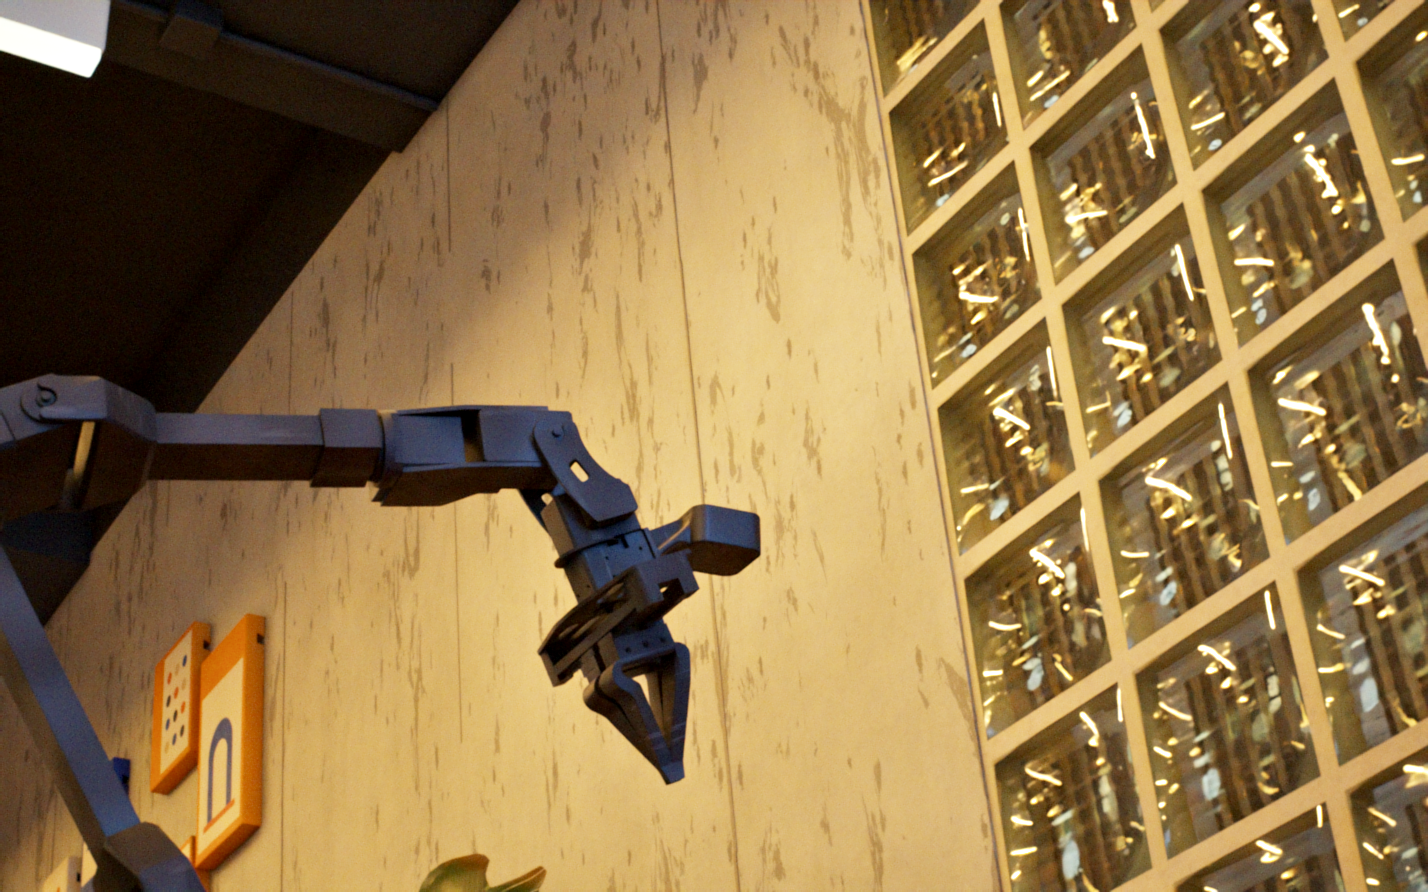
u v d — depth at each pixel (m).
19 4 2.810
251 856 3.630
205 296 4.579
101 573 4.762
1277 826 1.770
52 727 1.126
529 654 2.947
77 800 1.127
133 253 4.480
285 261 4.188
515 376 3.189
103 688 4.556
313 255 4.059
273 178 4.326
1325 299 1.864
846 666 2.328
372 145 3.932
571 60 3.288
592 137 3.161
